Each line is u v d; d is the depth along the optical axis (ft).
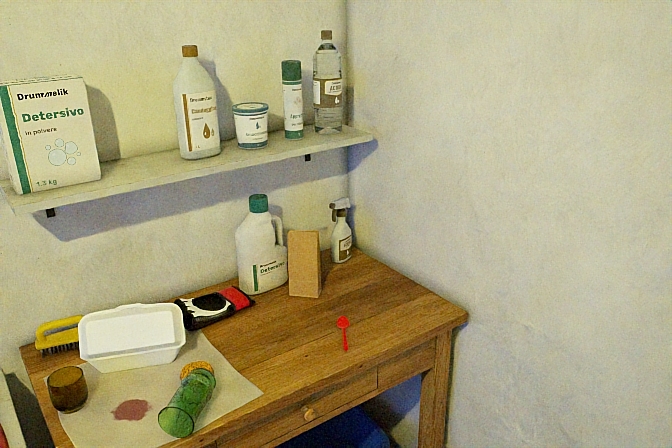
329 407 5.105
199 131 5.105
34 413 5.565
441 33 5.187
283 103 5.671
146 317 4.776
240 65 5.660
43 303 5.280
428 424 6.137
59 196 4.386
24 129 4.297
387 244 6.581
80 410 4.455
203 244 6.048
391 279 6.272
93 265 5.438
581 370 4.830
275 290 6.091
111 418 4.370
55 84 4.324
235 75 5.663
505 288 5.292
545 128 4.554
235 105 5.485
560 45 4.281
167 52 5.219
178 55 5.284
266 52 5.776
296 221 6.649
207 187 5.871
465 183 5.383
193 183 5.770
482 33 4.826
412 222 6.132
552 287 4.866
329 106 5.806
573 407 4.990
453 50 5.122
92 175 4.684
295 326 5.469
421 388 6.084
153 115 5.325
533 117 4.618
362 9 5.967
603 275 4.451
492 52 4.788
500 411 5.737
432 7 5.201
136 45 5.049
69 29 4.711
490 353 5.656
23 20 4.509
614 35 3.942
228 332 5.394
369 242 6.863
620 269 4.324
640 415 4.479
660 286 4.105
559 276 4.782
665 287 4.077
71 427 4.288
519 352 5.345
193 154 5.154
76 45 4.776
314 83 5.788
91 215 5.283
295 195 6.528
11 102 4.196
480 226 5.357
